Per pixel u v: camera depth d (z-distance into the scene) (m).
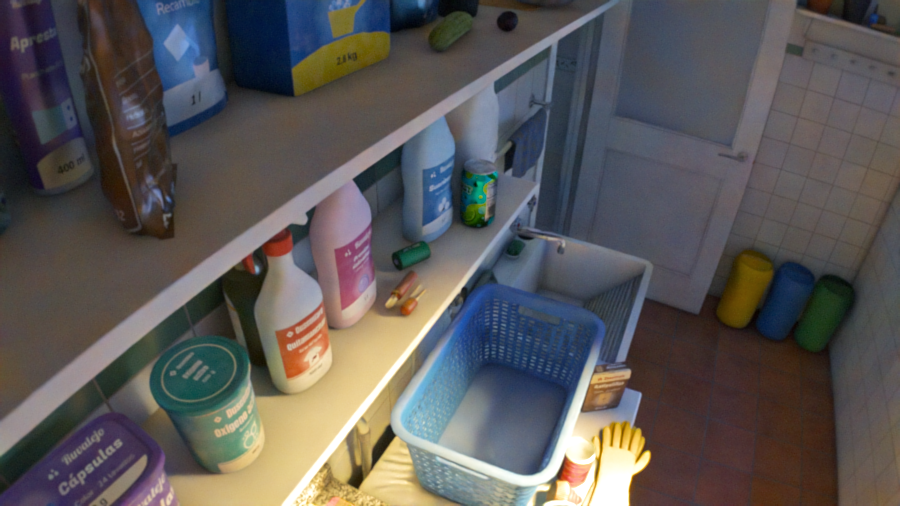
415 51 0.724
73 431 0.511
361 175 0.940
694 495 2.046
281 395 0.669
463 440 1.290
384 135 0.481
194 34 0.449
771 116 2.478
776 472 2.113
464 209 0.994
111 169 0.310
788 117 2.438
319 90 0.580
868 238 2.516
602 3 1.171
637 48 2.436
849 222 2.532
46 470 0.417
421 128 0.536
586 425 1.342
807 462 2.143
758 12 2.081
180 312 0.635
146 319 0.286
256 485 0.559
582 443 1.170
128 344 0.277
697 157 2.546
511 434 1.309
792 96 2.378
